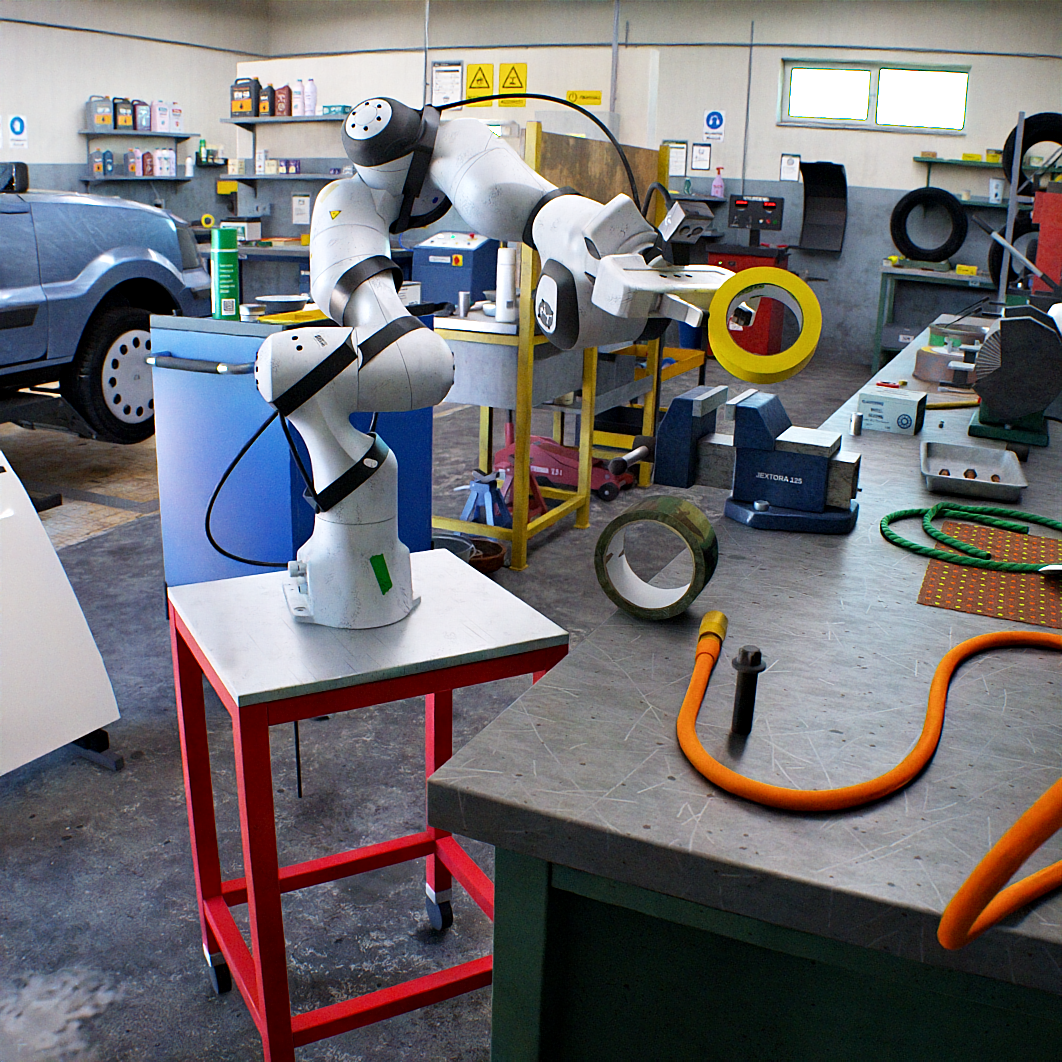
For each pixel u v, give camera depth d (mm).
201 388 2635
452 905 2034
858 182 8856
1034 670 971
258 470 2625
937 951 631
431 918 1971
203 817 1646
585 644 997
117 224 4388
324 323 2610
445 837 1898
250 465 2632
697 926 736
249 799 1282
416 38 10135
